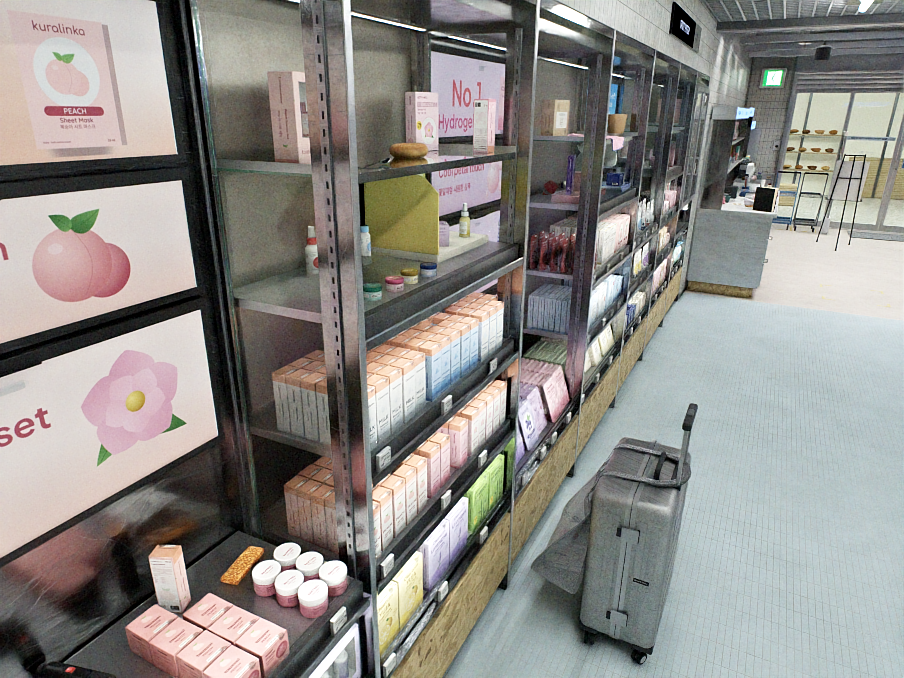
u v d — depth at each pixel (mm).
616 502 1922
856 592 2423
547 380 2820
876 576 2508
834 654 2143
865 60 9162
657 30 3148
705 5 4467
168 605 1306
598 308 3187
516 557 2595
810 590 2431
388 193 1682
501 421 2118
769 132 10201
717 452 3417
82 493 1140
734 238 6167
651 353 4820
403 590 1643
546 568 2154
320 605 1300
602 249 3041
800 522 2836
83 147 1033
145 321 1189
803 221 10135
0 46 900
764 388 4223
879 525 2821
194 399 1338
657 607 1979
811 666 2096
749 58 9402
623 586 1999
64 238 1030
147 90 1118
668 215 4726
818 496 3031
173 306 1244
